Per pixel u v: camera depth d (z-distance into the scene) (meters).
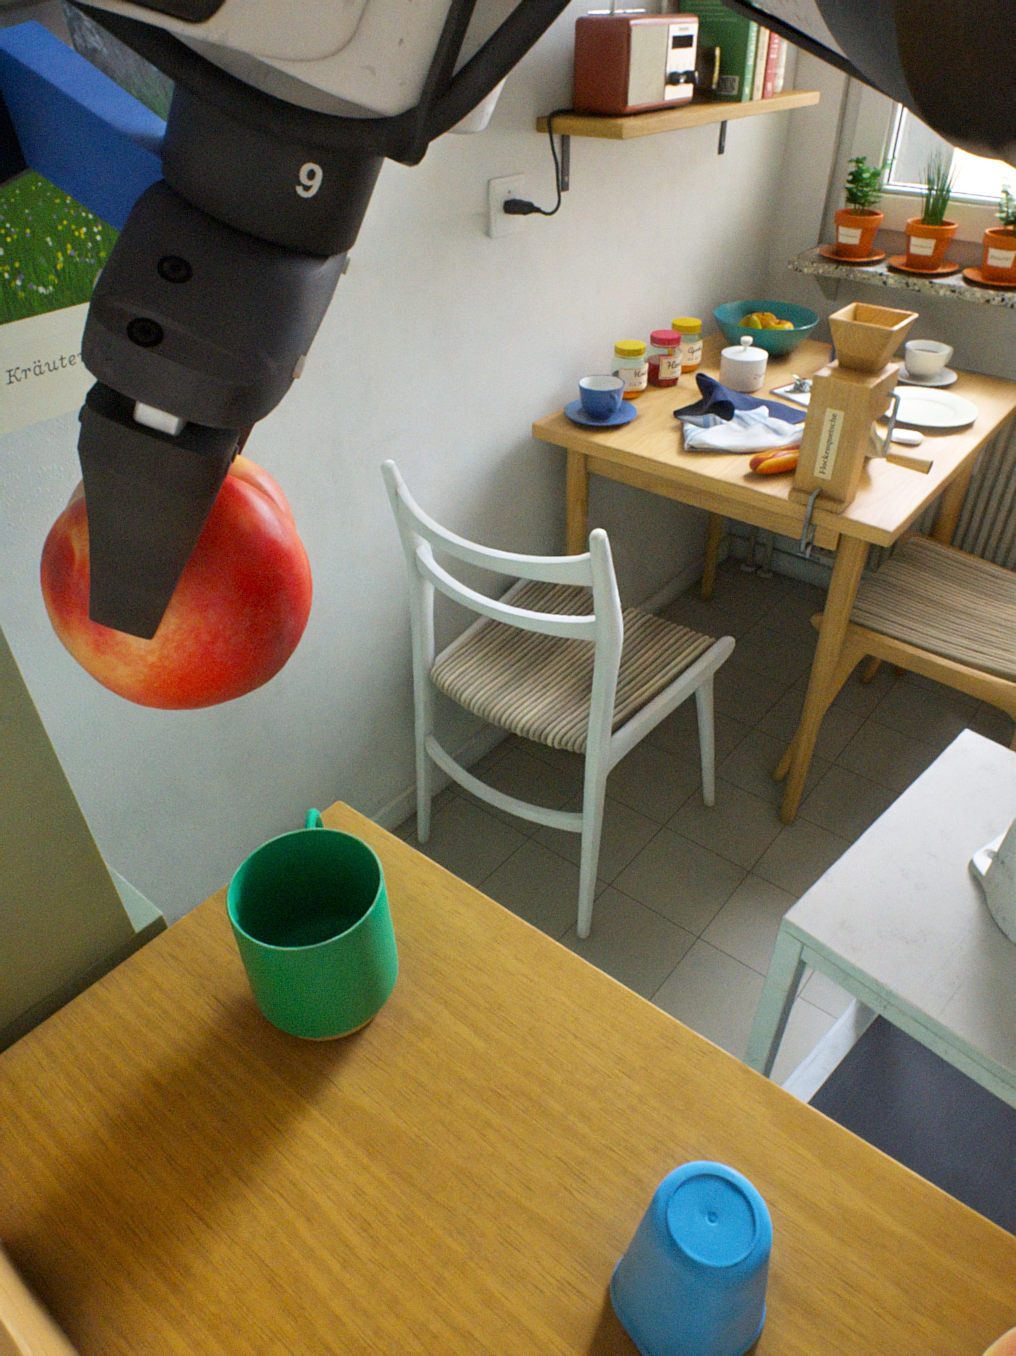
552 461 1.852
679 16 1.420
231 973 0.579
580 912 1.636
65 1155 0.487
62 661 1.155
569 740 1.456
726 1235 0.362
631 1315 0.408
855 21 0.161
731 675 2.294
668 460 1.569
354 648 1.593
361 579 1.539
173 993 0.568
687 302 2.029
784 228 2.199
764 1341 0.415
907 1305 0.425
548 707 1.518
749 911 1.712
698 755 2.059
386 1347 0.416
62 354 1.005
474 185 1.394
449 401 1.540
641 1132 0.495
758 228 2.156
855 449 1.349
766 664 2.329
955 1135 1.055
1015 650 1.628
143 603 0.244
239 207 0.201
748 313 2.074
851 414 1.327
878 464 1.549
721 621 2.487
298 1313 0.427
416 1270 0.442
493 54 0.173
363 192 0.213
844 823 1.887
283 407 1.275
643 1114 0.503
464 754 1.999
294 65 0.167
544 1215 0.461
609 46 1.352
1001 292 1.834
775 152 2.080
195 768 1.406
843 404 1.327
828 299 2.209
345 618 1.545
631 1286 0.399
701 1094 0.512
